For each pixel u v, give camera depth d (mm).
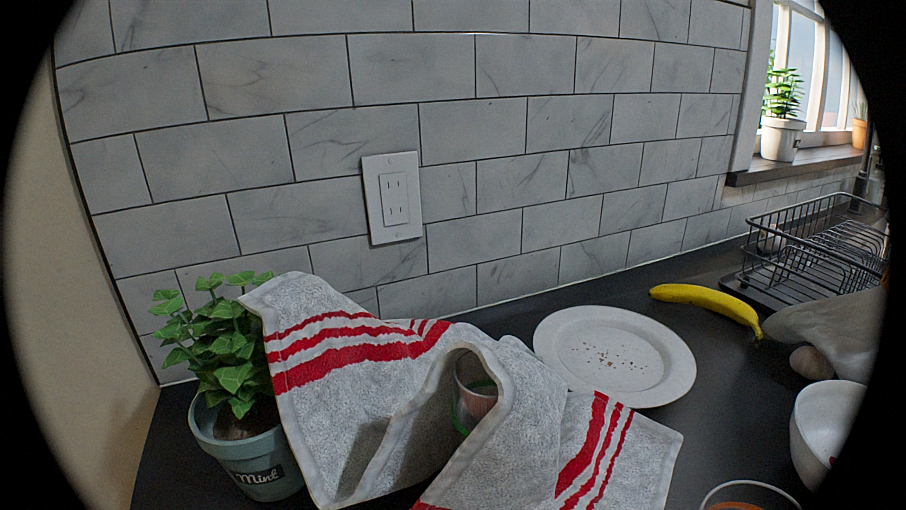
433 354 421
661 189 669
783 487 297
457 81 465
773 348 478
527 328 556
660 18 539
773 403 393
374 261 512
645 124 601
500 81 485
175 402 436
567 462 338
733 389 420
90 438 452
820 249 466
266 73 386
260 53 377
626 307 594
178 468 352
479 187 530
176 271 422
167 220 399
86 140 342
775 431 358
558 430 254
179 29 341
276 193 434
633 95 572
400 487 285
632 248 695
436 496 252
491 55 469
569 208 604
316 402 294
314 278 320
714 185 726
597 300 616
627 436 368
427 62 444
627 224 667
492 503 256
